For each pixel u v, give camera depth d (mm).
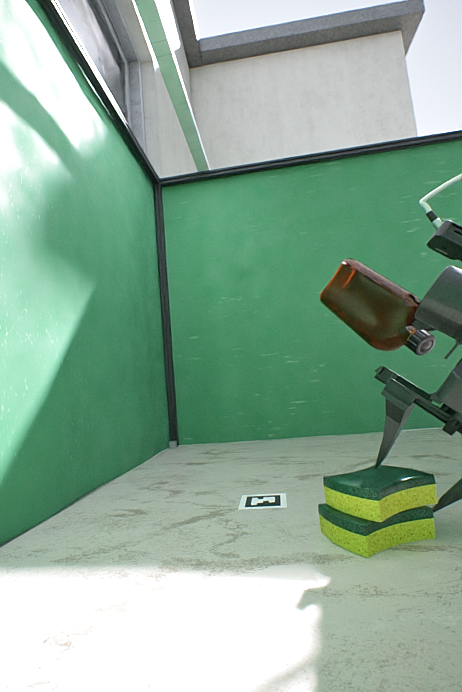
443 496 355
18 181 502
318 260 1066
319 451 796
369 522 318
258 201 1113
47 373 520
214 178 1135
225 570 310
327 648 210
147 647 224
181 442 1070
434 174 1045
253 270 1091
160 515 465
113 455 703
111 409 715
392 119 2659
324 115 2723
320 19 2678
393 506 330
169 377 1074
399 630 219
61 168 616
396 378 390
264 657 207
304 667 197
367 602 249
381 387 1004
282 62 2810
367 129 2672
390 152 1072
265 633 227
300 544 347
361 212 1064
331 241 1066
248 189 1121
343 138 2686
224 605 260
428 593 253
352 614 238
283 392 1040
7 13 517
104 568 332
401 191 1055
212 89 2853
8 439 437
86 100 743
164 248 1120
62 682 202
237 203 1123
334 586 272
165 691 190
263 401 1045
